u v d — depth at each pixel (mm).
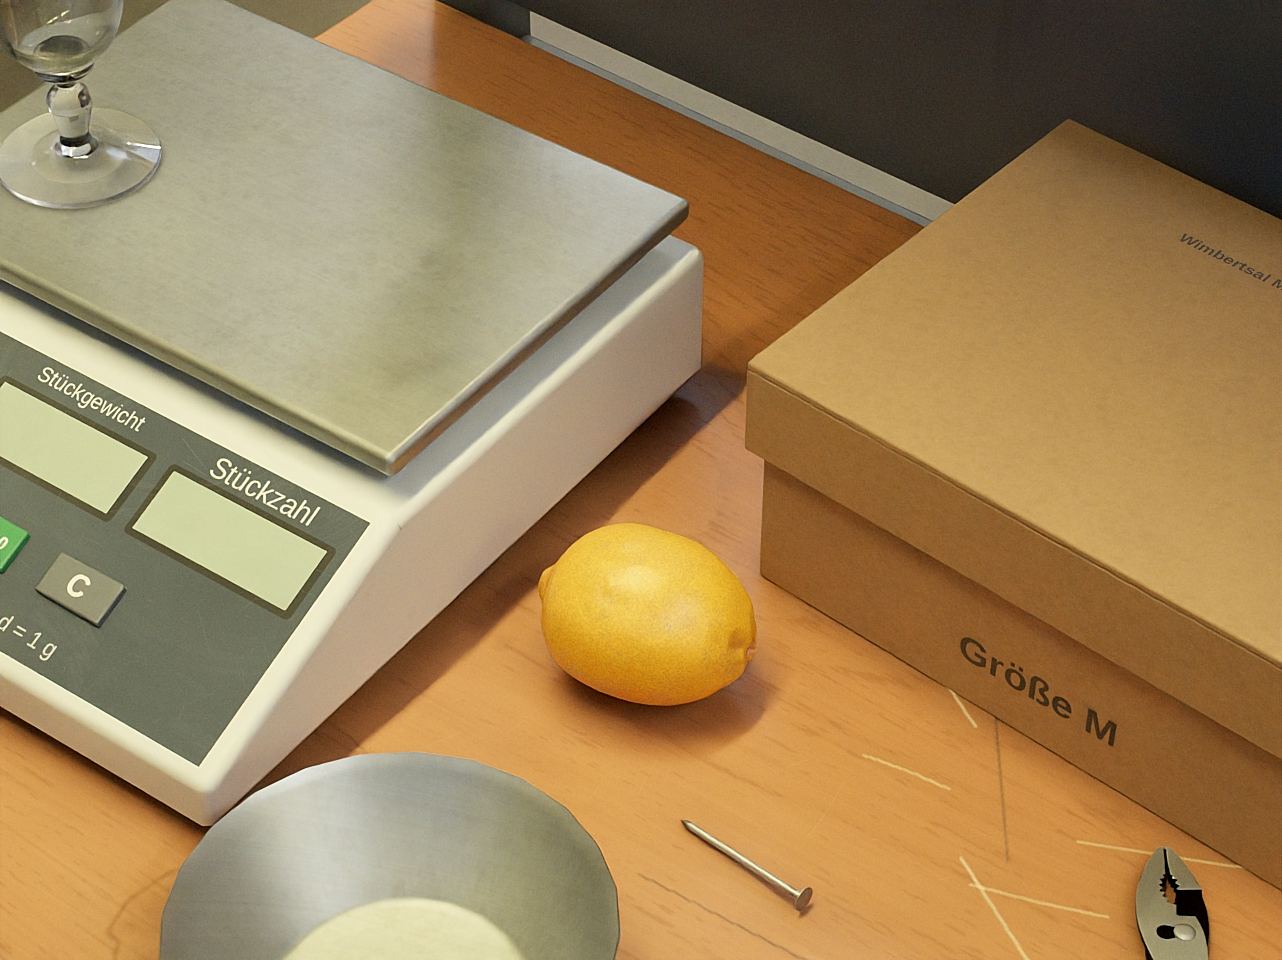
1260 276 1248
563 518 1318
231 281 1265
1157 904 1144
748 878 1164
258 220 1297
